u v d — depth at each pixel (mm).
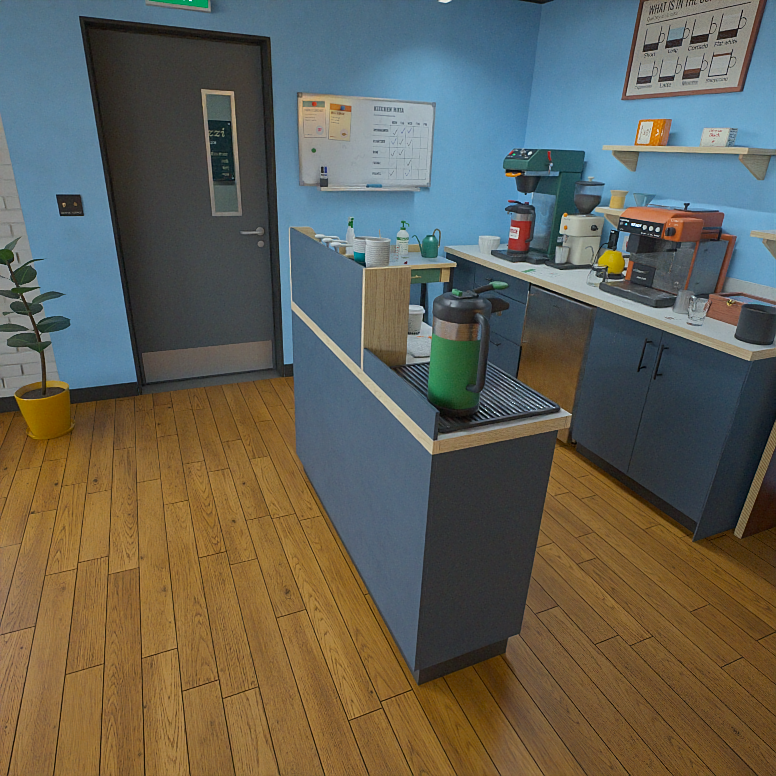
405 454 1522
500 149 4012
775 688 1787
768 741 1623
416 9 3417
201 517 2493
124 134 3194
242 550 2301
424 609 1587
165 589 2087
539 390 3311
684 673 1827
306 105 3363
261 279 3839
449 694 1726
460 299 1359
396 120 3616
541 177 3616
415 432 1442
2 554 2230
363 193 3733
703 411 2320
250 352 4013
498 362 3673
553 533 2476
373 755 1545
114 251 3269
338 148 3538
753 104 2558
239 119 3401
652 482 2617
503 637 1801
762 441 2358
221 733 1588
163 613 1981
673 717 1682
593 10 3333
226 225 3610
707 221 2655
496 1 3592
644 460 2644
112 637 1879
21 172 2946
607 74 3299
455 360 1385
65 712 1629
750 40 2511
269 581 2144
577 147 3595
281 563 2238
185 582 2124
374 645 1886
